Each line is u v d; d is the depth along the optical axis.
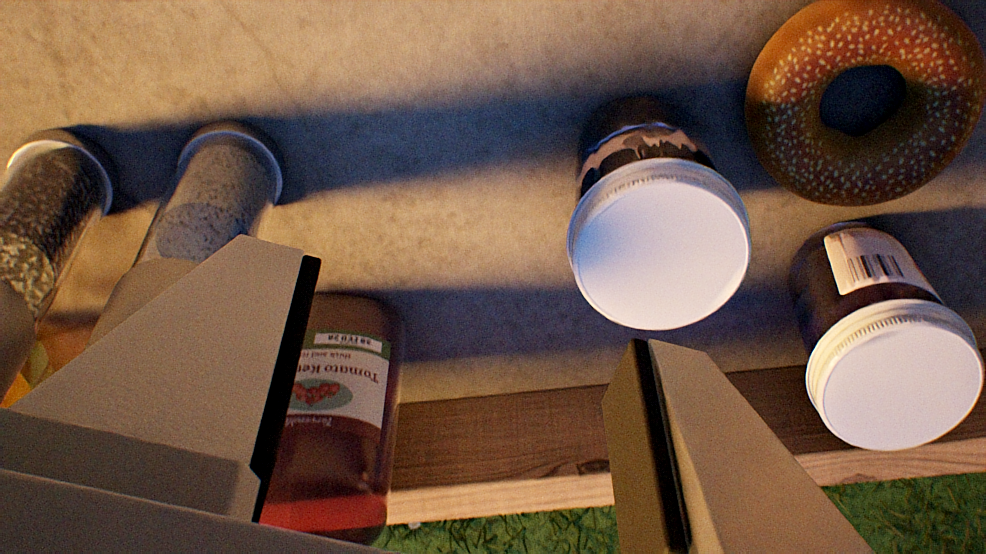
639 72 0.521
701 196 0.444
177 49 0.514
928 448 0.554
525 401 0.615
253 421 0.089
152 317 0.098
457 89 0.525
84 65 0.518
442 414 0.614
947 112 0.496
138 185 0.551
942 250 0.575
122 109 0.530
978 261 0.579
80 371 0.088
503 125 0.535
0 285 0.435
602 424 0.592
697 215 0.449
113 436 0.078
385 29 0.509
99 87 0.523
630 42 0.513
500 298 0.589
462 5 0.504
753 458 0.108
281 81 0.523
